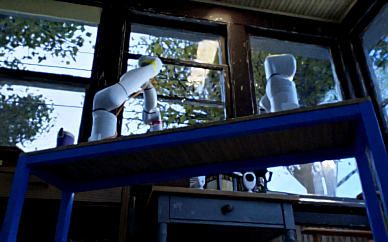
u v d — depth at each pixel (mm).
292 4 3226
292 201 1797
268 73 1382
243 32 3097
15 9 2730
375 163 993
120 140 1275
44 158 1336
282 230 1759
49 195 1695
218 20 3099
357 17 3144
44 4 2815
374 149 1011
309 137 1270
